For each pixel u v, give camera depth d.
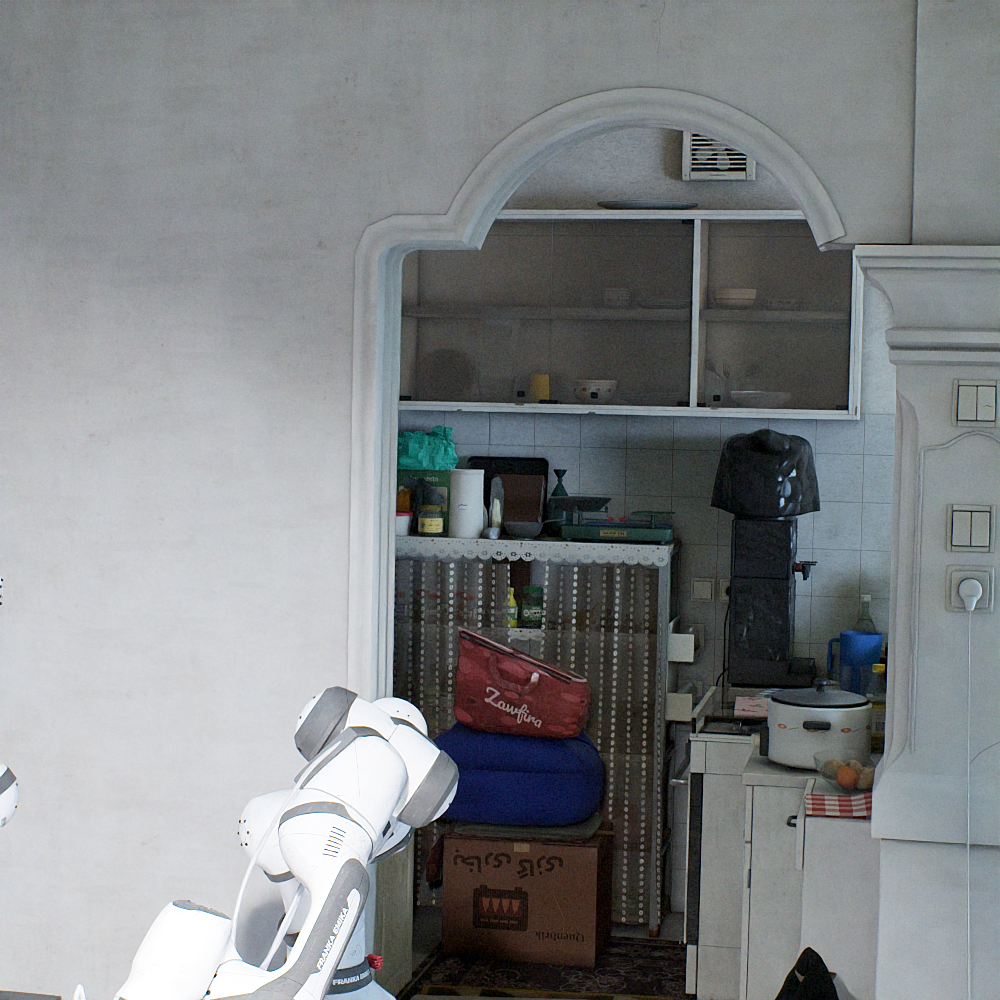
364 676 3.588
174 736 3.685
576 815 6.119
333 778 2.286
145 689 3.693
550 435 6.853
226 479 3.640
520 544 6.521
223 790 3.668
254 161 3.602
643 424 6.781
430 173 3.532
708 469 6.739
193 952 2.092
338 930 2.178
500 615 6.766
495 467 6.891
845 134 3.372
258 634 3.640
